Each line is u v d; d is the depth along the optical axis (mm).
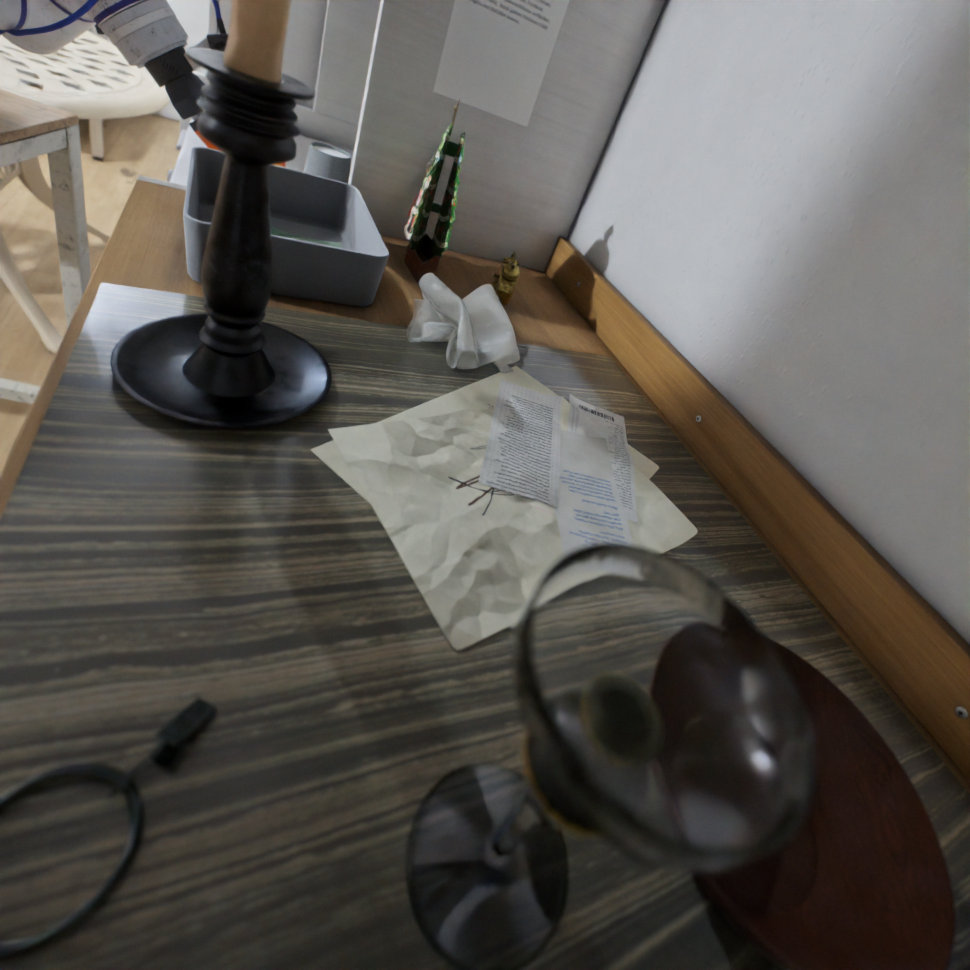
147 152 2970
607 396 685
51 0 724
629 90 837
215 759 249
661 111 770
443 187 832
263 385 456
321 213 765
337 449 436
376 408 496
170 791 235
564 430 581
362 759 271
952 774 401
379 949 220
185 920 207
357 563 359
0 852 204
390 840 249
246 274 392
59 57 1485
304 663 297
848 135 531
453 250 904
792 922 278
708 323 671
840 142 538
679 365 683
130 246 562
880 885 291
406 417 501
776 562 533
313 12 1161
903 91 489
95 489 333
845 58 539
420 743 286
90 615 278
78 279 1125
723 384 646
